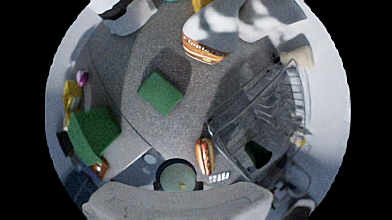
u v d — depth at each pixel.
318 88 0.132
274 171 0.617
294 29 0.095
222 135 0.296
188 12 0.181
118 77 0.210
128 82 0.220
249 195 0.064
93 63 0.172
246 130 0.304
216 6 0.054
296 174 0.469
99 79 0.196
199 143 0.249
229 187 0.093
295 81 0.248
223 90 0.259
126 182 1.468
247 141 0.291
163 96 0.228
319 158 0.156
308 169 0.267
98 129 0.153
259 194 0.056
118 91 0.221
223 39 0.109
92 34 0.117
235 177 0.374
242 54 0.236
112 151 0.268
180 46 0.214
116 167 0.291
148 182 1.487
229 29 0.085
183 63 0.228
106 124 0.190
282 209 0.474
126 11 0.087
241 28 0.180
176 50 0.216
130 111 0.242
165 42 0.206
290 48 0.173
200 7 0.137
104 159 0.274
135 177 1.426
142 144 0.273
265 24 0.113
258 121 0.302
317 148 0.187
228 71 0.246
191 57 0.226
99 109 0.178
